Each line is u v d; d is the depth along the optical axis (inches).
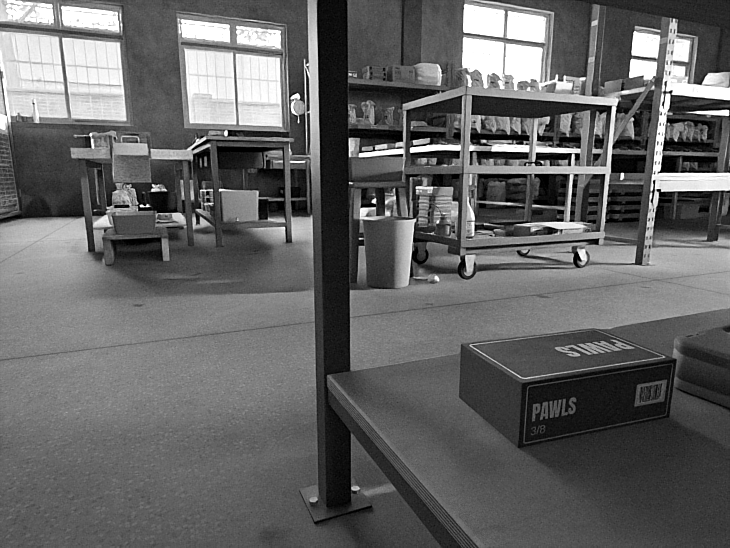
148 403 41.74
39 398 42.70
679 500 16.06
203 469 32.33
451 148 159.17
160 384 45.55
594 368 19.96
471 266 90.65
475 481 17.07
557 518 15.22
